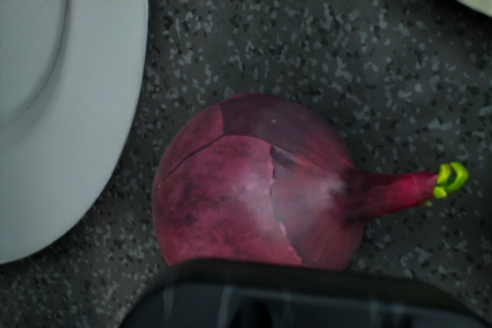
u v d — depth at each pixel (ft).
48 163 1.423
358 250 1.266
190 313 0.391
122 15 1.270
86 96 1.349
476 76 1.122
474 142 1.144
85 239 1.527
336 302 0.390
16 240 1.489
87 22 1.318
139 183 1.437
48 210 1.437
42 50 1.444
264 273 0.432
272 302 0.391
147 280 1.479
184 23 1.321
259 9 1.252
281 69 1.258
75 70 1.354
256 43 1.268
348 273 0.469
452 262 1.199
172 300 0.391
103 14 1.294
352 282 0.440
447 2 1.118
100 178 1.360
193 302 0.391
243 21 1.270
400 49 1.163
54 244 1.567
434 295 0.429
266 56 1.265
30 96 1.481
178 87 1.354
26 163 1.454
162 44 1.349
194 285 0.391
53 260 1.578
